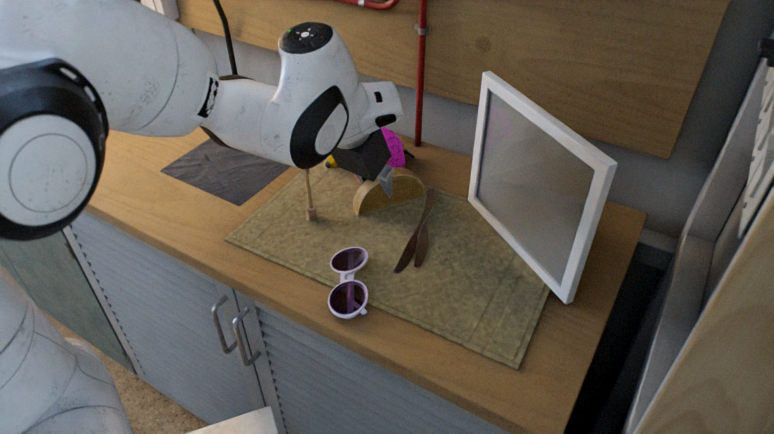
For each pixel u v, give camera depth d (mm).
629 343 1290
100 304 1455
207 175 1105
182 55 458
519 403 717
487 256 918
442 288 865
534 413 706
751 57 833
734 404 443
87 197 358
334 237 958
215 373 1263
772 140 449
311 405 1067
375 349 784
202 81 482
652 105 887
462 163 1130
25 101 310
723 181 883
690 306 844
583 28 877
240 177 1099
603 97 923
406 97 1232
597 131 963
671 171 1003
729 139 844
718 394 446
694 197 1007
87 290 1434
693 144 954
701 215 935
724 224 924
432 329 805
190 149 1179
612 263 909
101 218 1049
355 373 904
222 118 699
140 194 1062
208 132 720
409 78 1114
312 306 846
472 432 802
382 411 923
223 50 1469
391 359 772
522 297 849
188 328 1202
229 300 991
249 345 1069
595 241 950
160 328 1289
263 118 675
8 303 391
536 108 776
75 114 336
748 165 848
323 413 1056
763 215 350
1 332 382
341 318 827
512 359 764
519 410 710
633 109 907
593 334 800
